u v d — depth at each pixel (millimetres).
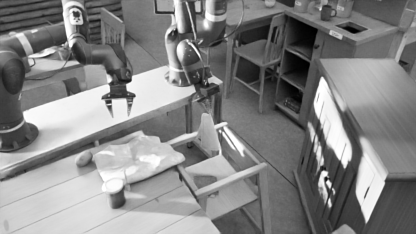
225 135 1752
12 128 1534
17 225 1267
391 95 1626
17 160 1507
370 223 1427
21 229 1254
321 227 1938
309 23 2430
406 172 1232
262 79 2954
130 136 1669
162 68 2173
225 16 1730
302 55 2655
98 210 1324
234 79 3272
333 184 1781
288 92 3114
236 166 2559
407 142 1361
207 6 1690
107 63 1444
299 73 2948
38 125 1699
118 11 4031
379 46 2376
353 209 1541
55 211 1318
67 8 1542
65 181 1438
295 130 2911
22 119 1570
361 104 1562
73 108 1816
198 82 1445
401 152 1314
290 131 2899
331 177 1785
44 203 1347
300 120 2850
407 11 2452
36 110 1796
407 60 3952
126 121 1751
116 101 1874
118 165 1499
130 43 4174
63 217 1297
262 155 2659
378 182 1327
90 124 1712
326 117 1853
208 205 1616
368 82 1715
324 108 1894
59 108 1813
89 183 1430
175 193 1394
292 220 2195
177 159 1511
